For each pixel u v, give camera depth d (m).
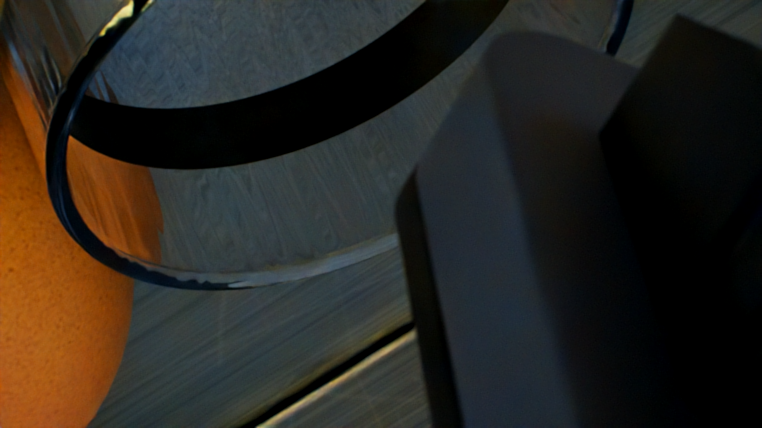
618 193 0.071
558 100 0.074
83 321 0.215
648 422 0.060
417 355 0.321
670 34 0.071
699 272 0.064
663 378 0.062
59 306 0.212
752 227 0.062
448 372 0.068
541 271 0.064
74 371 0.217
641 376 0.062
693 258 0.064
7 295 0.207
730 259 0.062
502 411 0.063
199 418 0.322
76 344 0.215
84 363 0.218
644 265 0.067
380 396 0.321
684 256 0.065
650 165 0.069
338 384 0.324
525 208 0.067
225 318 0.303
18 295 0.208
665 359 0.063
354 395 0.322
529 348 0.063
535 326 0.063
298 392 0.328
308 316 0.311
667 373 0.063
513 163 0.069
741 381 0.060
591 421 0.059
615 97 0.077
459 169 0.073
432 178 0.075
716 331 0.062
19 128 0.209
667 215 0.067
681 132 0.068
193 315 0.299
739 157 0.064
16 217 0.207
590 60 0.078
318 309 0.311
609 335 0.063
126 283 0.224
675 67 0.070
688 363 0.063
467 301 0.068
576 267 0.065
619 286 0.066
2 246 0.206
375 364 0.323
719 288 0.062
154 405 0.313
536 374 0.062
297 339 0.315
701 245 0.064
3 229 0.206
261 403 0.326
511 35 0.077
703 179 0.066
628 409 0.060
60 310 0.212
